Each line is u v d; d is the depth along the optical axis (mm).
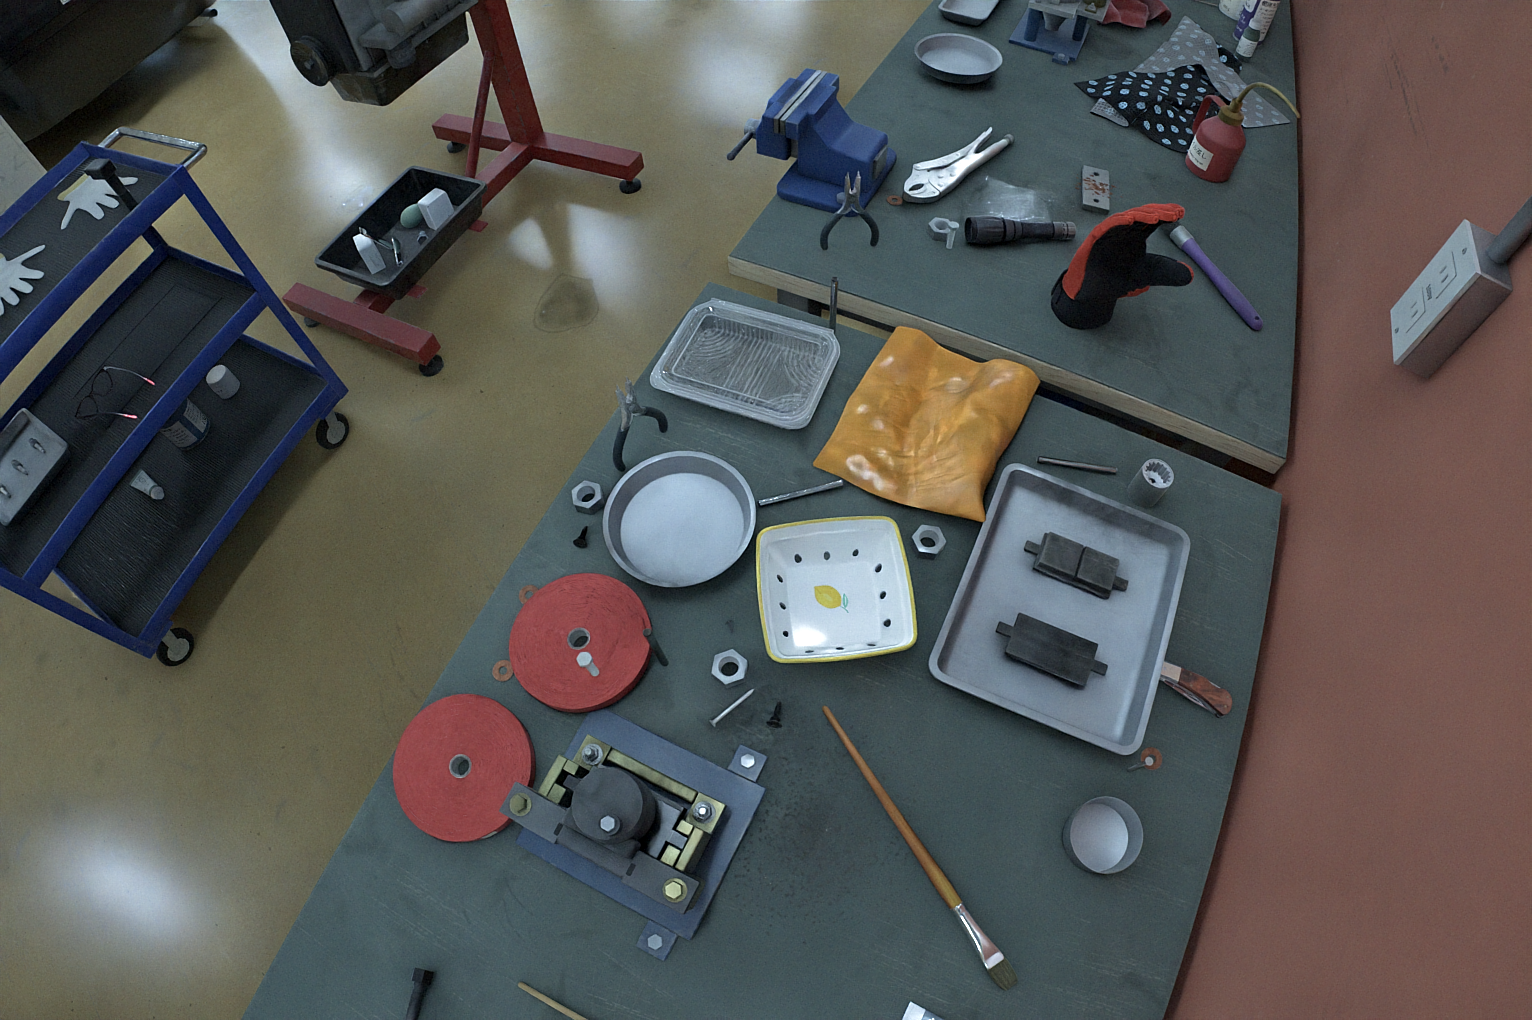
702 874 608
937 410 826
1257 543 751
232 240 1255
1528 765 304
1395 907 360
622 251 2108
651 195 2229
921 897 601
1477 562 412
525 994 563
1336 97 991
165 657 1458
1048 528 765
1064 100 1151
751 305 922
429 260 1908
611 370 1895
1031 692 683
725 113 2441
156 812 1352
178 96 2887
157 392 1286
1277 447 810
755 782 650
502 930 589
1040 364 878
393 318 1859
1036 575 740
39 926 1205
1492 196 496
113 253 1035
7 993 1123
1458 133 574
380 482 1754
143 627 1387
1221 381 857
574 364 1909
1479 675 373
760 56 2634
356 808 1378
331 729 1458
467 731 661
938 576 745
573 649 695
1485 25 542
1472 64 562
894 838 626
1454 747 371
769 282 977
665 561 745
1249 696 671
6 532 1136
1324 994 381
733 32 2739
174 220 2364
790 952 581
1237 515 768
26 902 1228
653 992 566
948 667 698
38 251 1061
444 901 600
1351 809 452
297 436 1615
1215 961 529
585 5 2931
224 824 1349
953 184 1013
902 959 576
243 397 1687
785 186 1014
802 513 782
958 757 659
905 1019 550
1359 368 698
